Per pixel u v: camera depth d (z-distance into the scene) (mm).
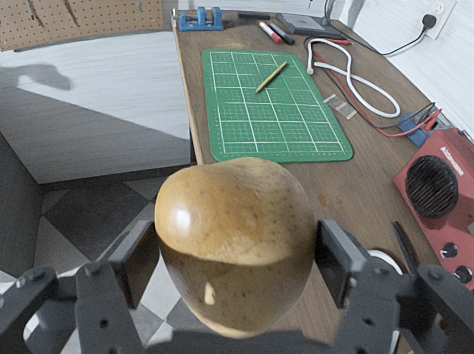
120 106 1000
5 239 841
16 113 854
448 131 293
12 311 50
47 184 1223
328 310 261
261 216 94
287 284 96
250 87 489
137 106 1025
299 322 251
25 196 1053
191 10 750
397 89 599
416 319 66
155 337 940
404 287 69
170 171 1414
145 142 1201
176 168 1407
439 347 58
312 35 730
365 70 632
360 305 52
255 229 92
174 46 859
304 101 484
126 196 1327
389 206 360
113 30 728
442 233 297
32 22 610
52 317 65
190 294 96
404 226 340
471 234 253
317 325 250
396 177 376
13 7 551
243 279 90
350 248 87
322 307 263
